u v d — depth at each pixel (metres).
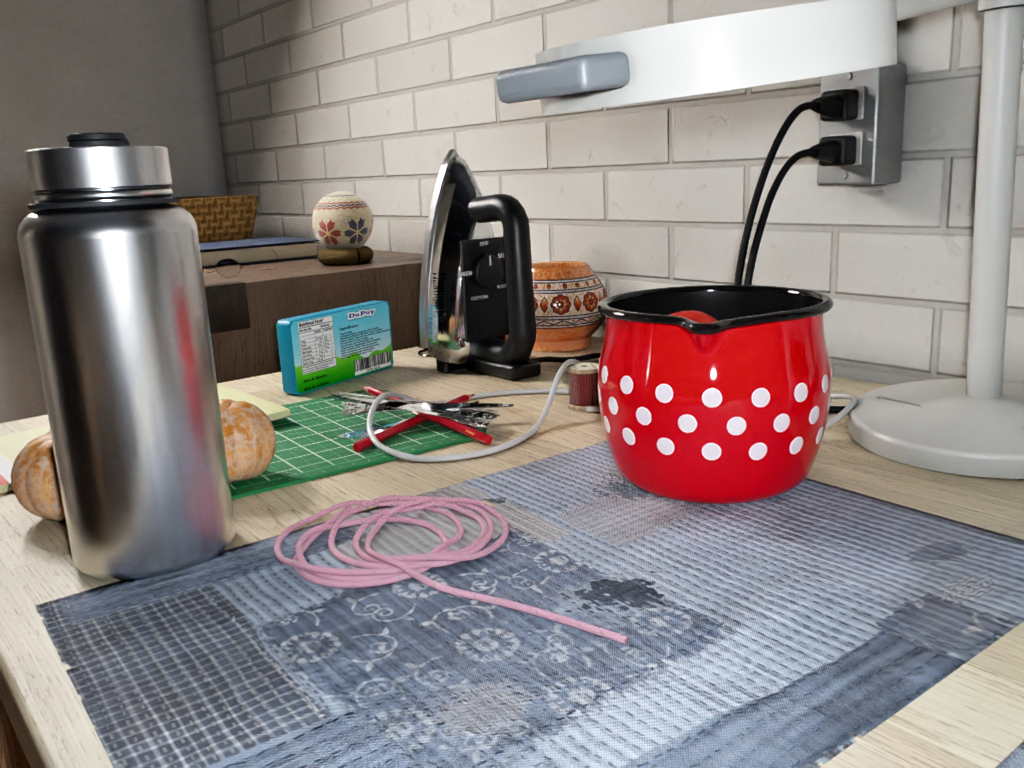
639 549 0.502
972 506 0.544
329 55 1.575
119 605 0.462
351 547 0.522
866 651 0.388
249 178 1.939
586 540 0.517
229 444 0.609
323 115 1.631
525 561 0.493
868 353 0.868
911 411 0.665
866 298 0.859
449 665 0.392
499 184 1.267
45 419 0.850
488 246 0.951
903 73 0.786
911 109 0.793
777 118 0.900
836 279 0.880
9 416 1.835
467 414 0.747
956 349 0.800
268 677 0.389
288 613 0.445
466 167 0.944
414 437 0.730
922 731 0.334
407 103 1.411
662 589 0.453
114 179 0.454
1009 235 0.621
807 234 0.897
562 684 0.373
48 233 0.446
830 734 0.333
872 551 0.486
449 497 0.574
